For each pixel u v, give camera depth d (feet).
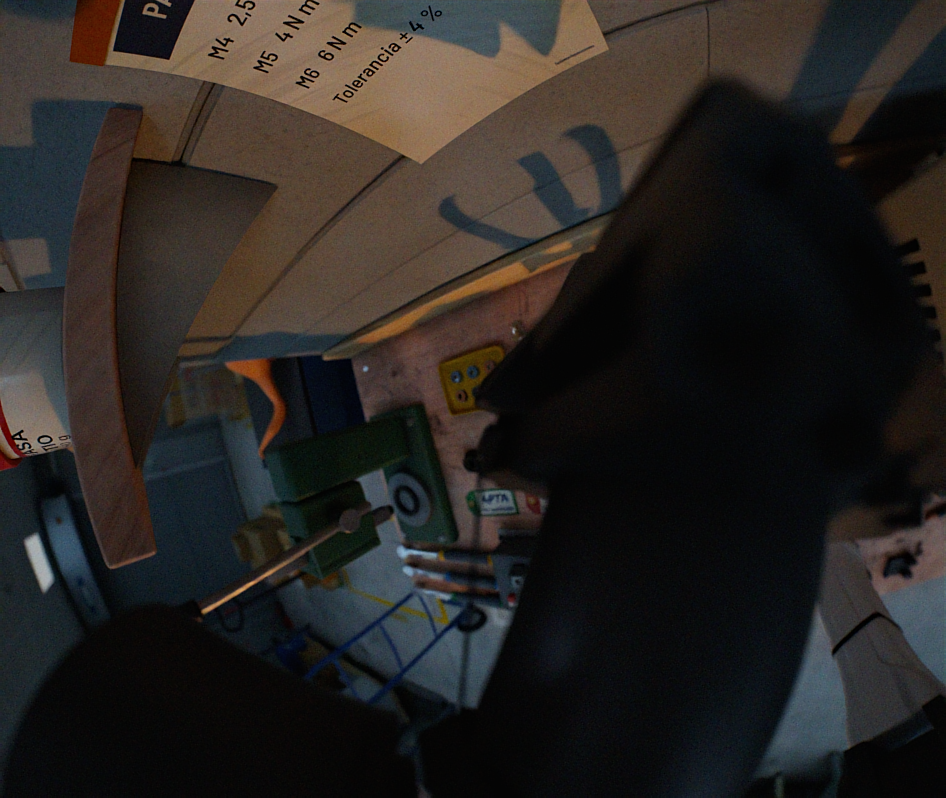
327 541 1.478
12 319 0.174
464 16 0.294
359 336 2.012
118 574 8.593
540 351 0.169
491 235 1.161
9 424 0.179
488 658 5.989
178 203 0.405
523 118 0.566
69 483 7.851
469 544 2.092
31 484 5.976
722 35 0.262
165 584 10.199
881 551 0.636
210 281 0.455
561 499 0.168
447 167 0.704
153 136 0.309
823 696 1.872
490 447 0.258
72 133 0.188
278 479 1.458
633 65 0.401
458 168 0.717
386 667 8.805
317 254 0.957
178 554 11.158
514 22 0.311
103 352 0.238
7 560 2.916
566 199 0.972
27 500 5.289
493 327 1.754
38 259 0.341
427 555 2.214
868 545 0.694
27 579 3.583
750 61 0.301
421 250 1.151
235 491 14.233
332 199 0.709
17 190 0.177
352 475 1.695
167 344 0.388
